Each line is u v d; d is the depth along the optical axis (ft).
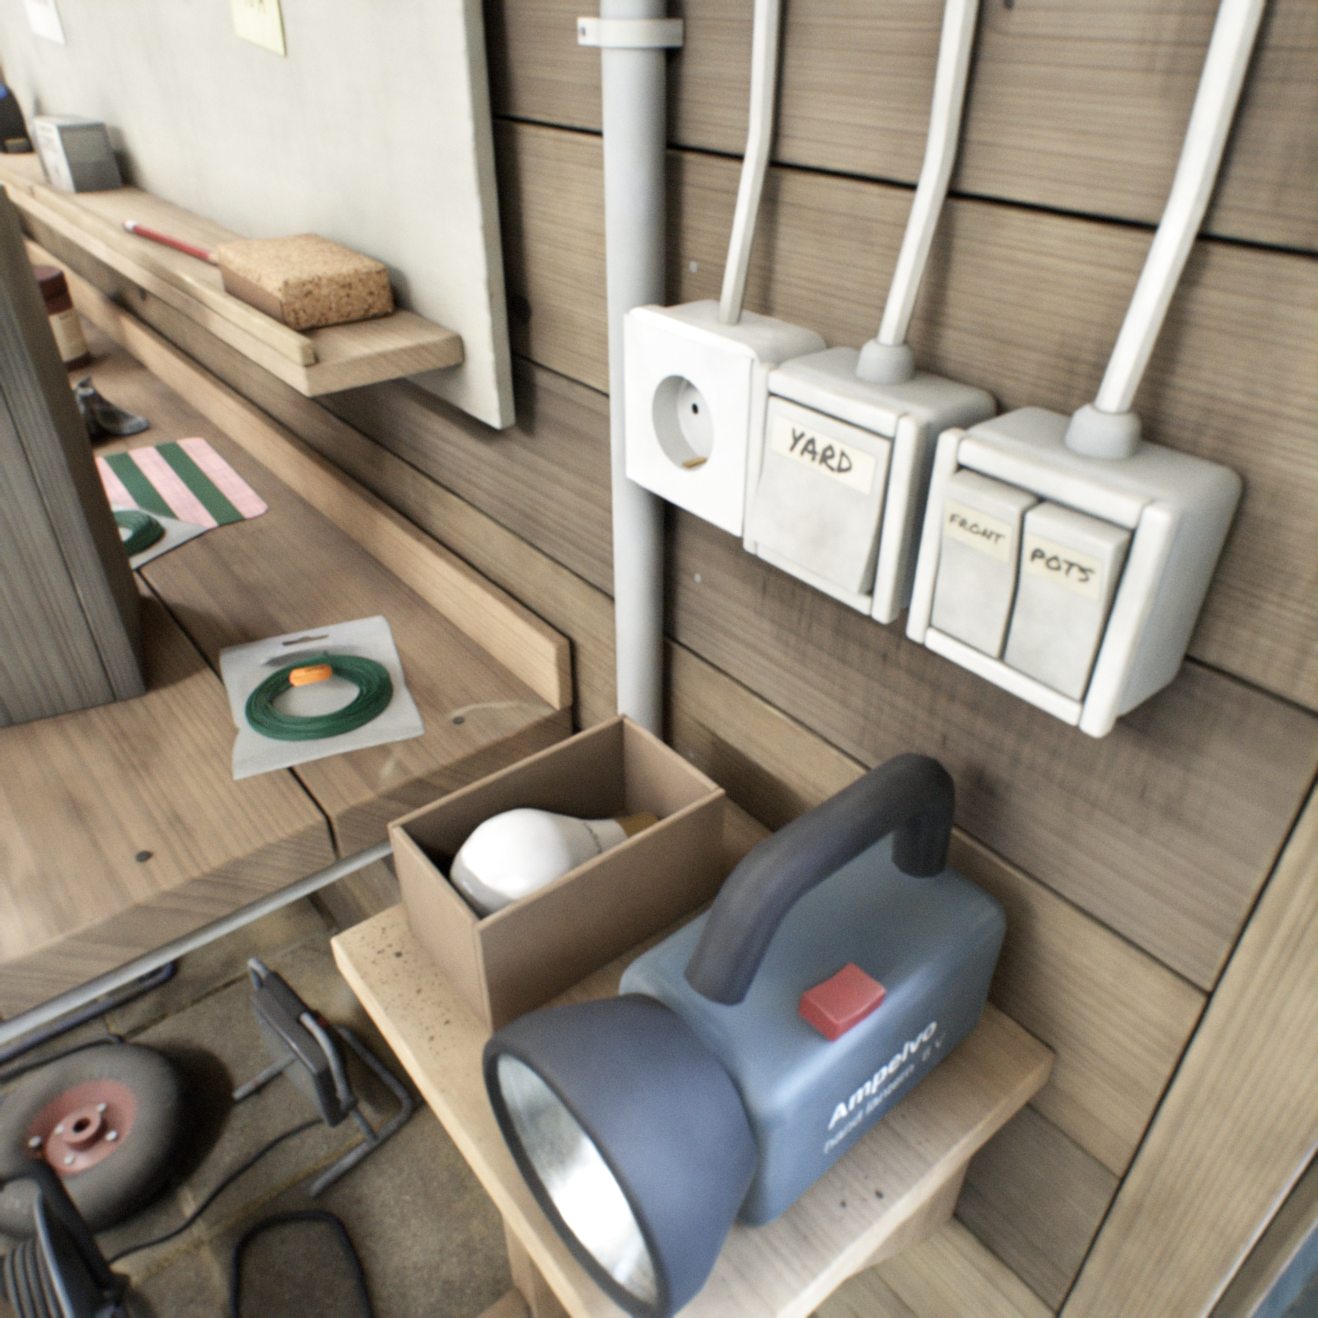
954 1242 1.734
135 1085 4.331
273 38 1.974
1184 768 1.071
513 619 2.121
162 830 1.814
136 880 1.713
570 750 1.582
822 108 1.132
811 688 1.515
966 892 1.263
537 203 1.630
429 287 1.841
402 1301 3.830
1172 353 0.931
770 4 1.111
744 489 1.267
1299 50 0.773
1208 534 0.900
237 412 3.192
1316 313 0.830
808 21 1.107
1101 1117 1.348
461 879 1.397
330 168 1.990
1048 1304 1.597
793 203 1.218
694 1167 0.961
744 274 1.254
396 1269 3.925
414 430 2.316
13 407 1.776
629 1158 0.929
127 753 1.994
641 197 1.328
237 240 2.453
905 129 1.060
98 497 2.178
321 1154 4.307
